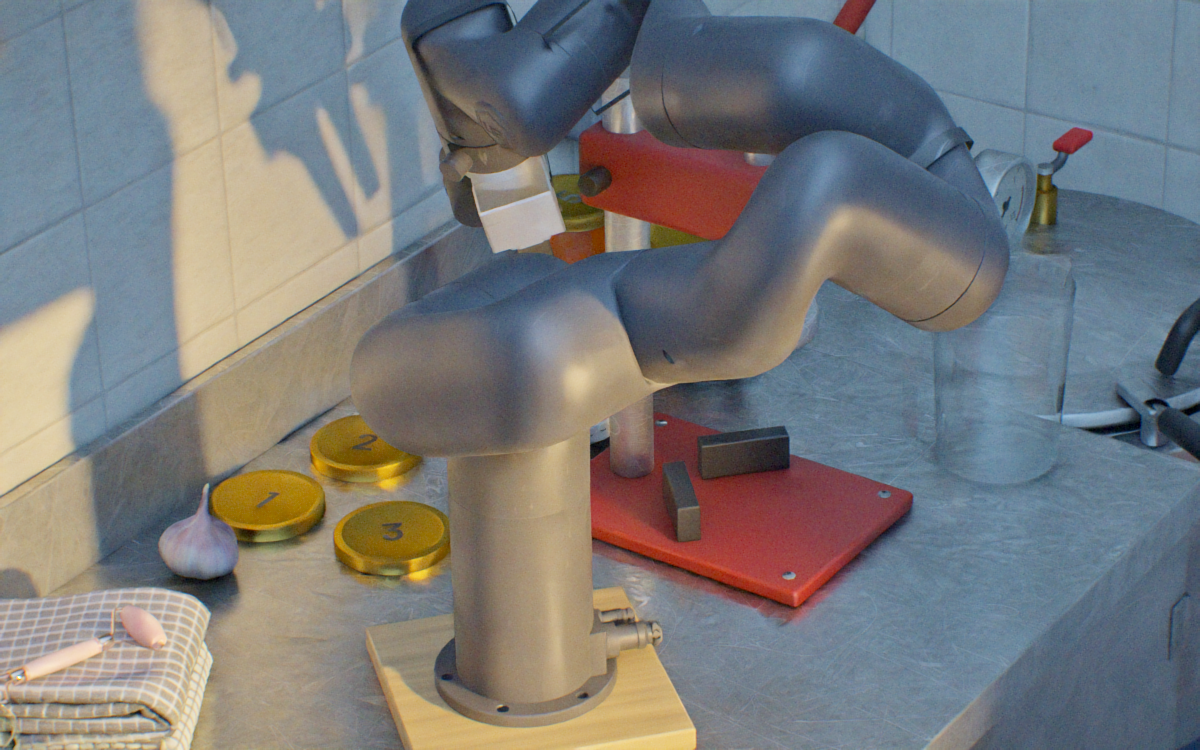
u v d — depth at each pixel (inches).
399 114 104.24
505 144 86.66
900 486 99.22
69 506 94.68
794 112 78.04
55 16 89.79
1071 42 123.37
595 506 97.52
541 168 91.56
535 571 85.76
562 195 106.56
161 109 94.50
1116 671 99.07
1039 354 110.45
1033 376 109.73
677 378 79.26
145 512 97.68
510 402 78.22
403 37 88.18
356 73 101.79
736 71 78.97
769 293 74.80
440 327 79.51
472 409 79.22
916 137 79.74
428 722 87.67
